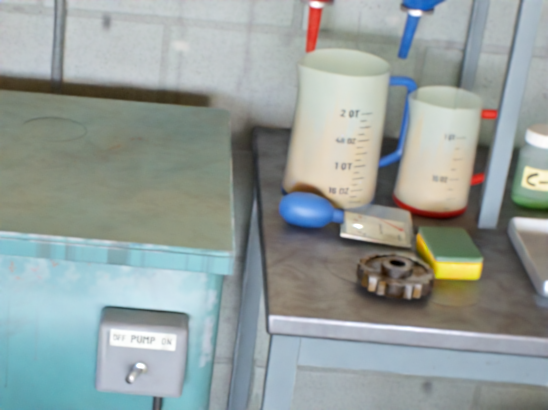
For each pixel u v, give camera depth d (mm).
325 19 2228
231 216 1825
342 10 2220
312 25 2121
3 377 1833
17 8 2241
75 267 1757
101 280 1764
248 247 2339
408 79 2009
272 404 1800
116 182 1895
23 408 1853
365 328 1729
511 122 1934
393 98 2283
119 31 2250
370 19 2225
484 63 2250
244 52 2258
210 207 1845
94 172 1919
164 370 1758
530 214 2064
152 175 1926
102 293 1772
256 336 2490
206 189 1897
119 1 2227
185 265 1736
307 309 1744
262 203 2024
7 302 1783
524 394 2522
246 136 2322
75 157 1962
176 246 1732
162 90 2293
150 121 2110
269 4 2220
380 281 1771
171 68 2275
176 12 2232
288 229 1951
